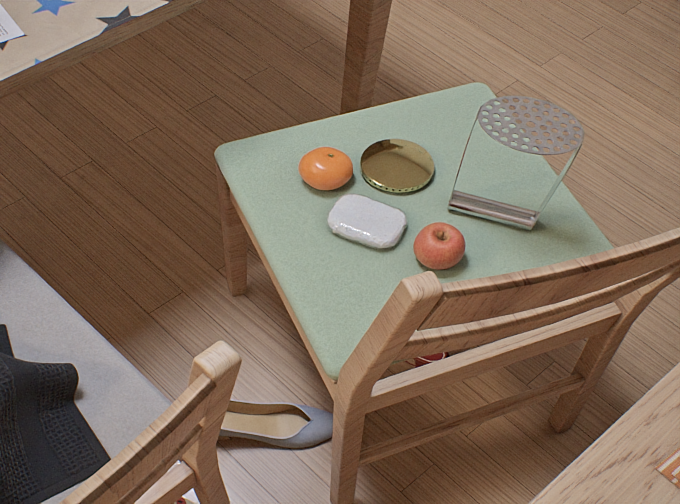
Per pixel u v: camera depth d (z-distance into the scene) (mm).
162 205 1694
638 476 575
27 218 1656
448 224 1112
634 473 576
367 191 1197
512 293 742
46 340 1041
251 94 1879
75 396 1001
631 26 2088
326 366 1055
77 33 972
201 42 1961
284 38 1986
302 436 1407
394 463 1426
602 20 2094
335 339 1070
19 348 1031
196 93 1870
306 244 1146
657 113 1926
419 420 1472
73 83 1863
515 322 887
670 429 595
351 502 1345
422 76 1945
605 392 1525
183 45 1951
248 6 2040
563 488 567
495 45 2018
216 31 1984
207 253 1637
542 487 1419
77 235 1641
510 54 2004
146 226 1663
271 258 1138
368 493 1395
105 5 1001
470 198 1171
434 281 710
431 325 795
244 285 1563
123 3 1005
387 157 1209
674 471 571
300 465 1414
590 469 575
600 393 1524
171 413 641
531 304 805
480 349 1114
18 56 946
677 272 1028
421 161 1210
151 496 979
